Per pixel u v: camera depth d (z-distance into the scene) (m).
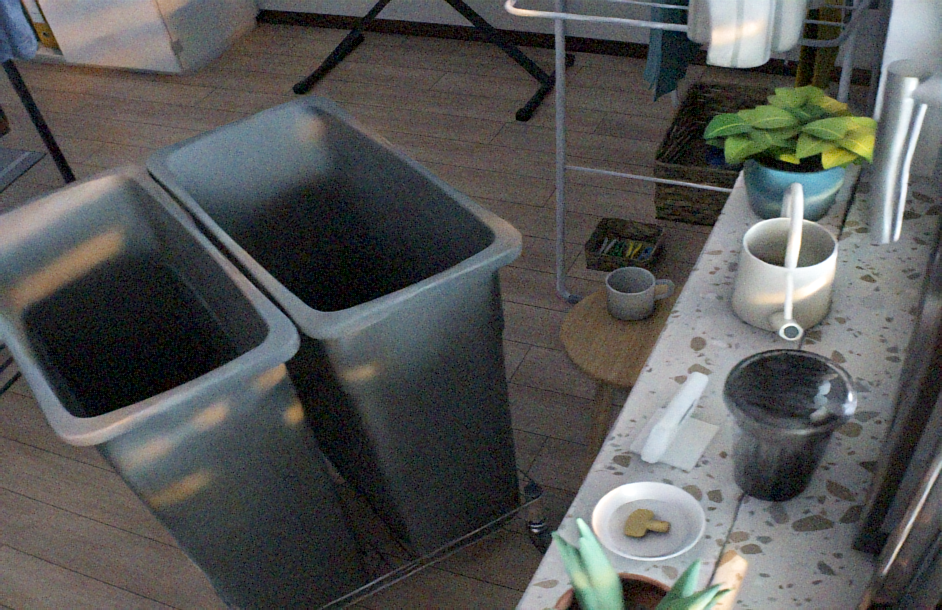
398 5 3.285
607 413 1.752
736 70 3.000
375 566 1.849
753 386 0.821
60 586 1.873
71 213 1.431
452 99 3.023
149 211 1.441
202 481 1.235
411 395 1.338
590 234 2.388
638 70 3.049
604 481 0.947
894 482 0.741
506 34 3.210
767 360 0.841
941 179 1.173
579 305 1.728
